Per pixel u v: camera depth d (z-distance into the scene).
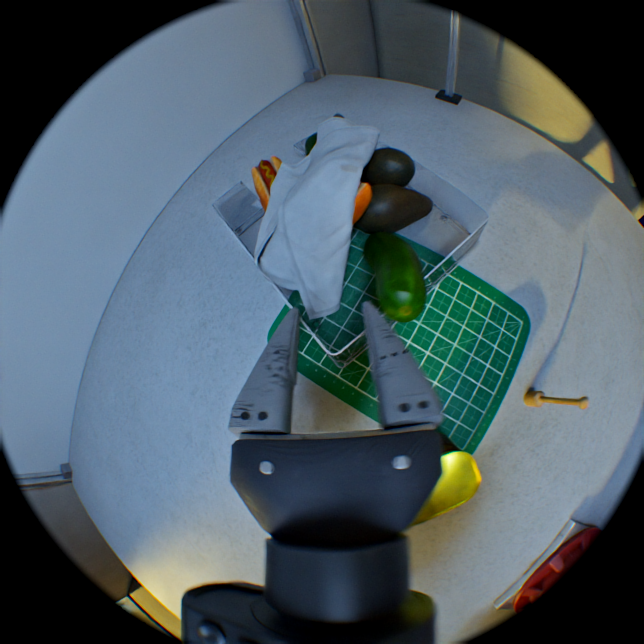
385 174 0.241
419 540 0.211
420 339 0.267
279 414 0.110
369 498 0.075
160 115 0.272
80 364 0.387
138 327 0.368
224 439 0.291
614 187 0.371
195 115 0.335
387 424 0.102
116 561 0.742
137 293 0.388
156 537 0.274
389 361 0.124
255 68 0.337
